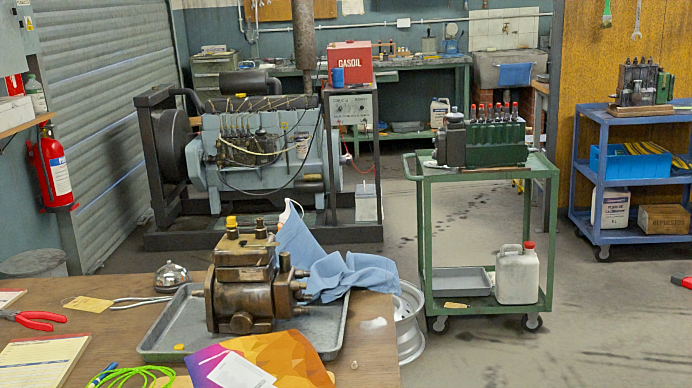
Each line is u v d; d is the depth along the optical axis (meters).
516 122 2.607
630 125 3.772
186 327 1.239
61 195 3.343
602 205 3.629
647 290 3.221
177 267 1.406
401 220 4.350
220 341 1.182
